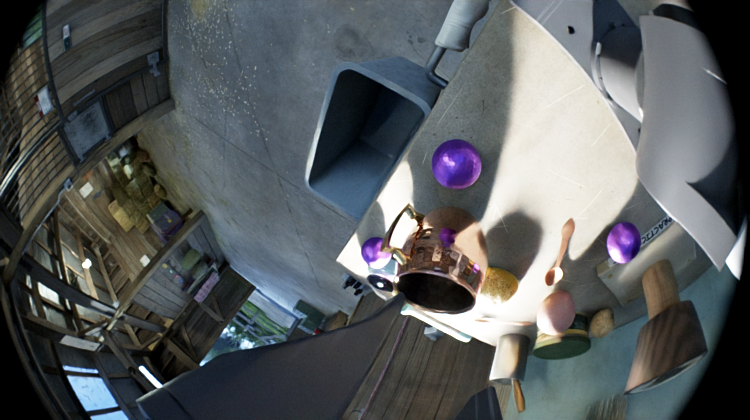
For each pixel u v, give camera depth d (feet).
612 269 0.527
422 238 0.659
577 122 0.417
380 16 2.632
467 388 1.677
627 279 0.500
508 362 1.046
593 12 0.206
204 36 3.879
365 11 2.648
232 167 7.015
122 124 4.579
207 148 7.014
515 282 0.814
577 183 0.510
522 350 1.070
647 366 0.172
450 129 0.617
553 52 0.349
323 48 3.302
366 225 1.070
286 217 7.459
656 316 0.261
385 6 2.500
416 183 0.796
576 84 0.363
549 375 0.997
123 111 4.380
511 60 0.419
